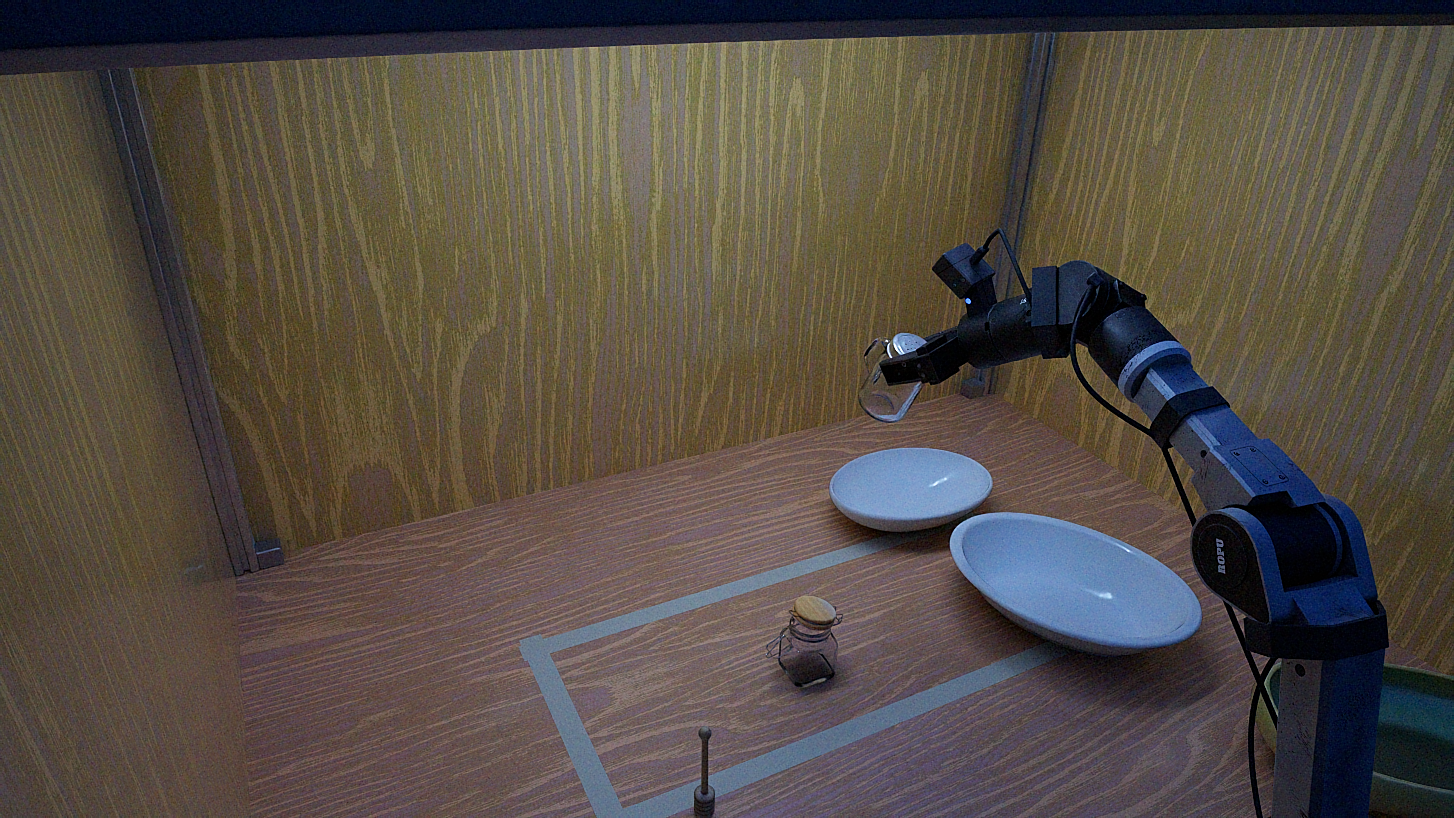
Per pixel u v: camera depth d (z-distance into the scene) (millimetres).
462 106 1081
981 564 1188
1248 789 916
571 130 1152
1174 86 1239
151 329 903
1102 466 1468
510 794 895
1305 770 592
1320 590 595
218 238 1023
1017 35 1397
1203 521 633
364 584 1169
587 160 1178
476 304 1195
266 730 956
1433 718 961
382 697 1001
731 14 65
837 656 1075
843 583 1194
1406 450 1059
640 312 1310
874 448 1502
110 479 590
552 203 1182
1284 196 1132
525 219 1175
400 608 1131
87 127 770
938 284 1545
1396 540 1088
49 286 535
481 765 925
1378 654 578
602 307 1280
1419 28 962
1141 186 1318
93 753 430
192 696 709
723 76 1212
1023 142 1466
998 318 838
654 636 1098
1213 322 1256
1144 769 937
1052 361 1542
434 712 985
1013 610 1047
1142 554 1143
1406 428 1054
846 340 1507
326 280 1096
